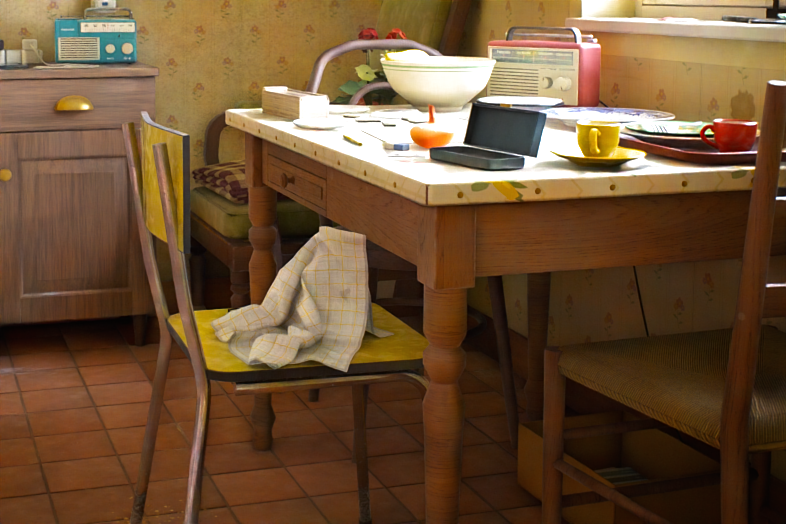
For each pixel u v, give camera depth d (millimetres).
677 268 2575
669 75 2583
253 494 2483
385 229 1959
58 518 2369
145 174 1943
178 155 1760
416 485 2529
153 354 3439
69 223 3378
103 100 3371
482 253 1769
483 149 1891
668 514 2247
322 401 3047
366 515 2284
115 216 3414
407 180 1722
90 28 3501
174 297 3855
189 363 3356
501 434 2820
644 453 2531
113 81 3374
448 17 3422
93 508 2415
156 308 2088
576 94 2638
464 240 1736
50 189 3355
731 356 1558
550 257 1801
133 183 2054
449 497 1777
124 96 3386
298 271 1953
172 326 2043
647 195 1838
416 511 2402
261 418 2701
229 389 3137
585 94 2645
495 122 1906
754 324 1535
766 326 2036
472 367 3323
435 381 1769
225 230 3308
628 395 1763
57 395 3090
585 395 2927
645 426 1989
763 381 1779
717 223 1878
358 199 2073
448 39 3393
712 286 2464
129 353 3449
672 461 2443
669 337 1972
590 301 2910
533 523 2349
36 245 3359
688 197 1858
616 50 2775
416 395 3093
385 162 1874
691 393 1700
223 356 1873
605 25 2760
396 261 2633
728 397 1566
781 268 2267
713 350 1916
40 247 3362
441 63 2564
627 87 2735
